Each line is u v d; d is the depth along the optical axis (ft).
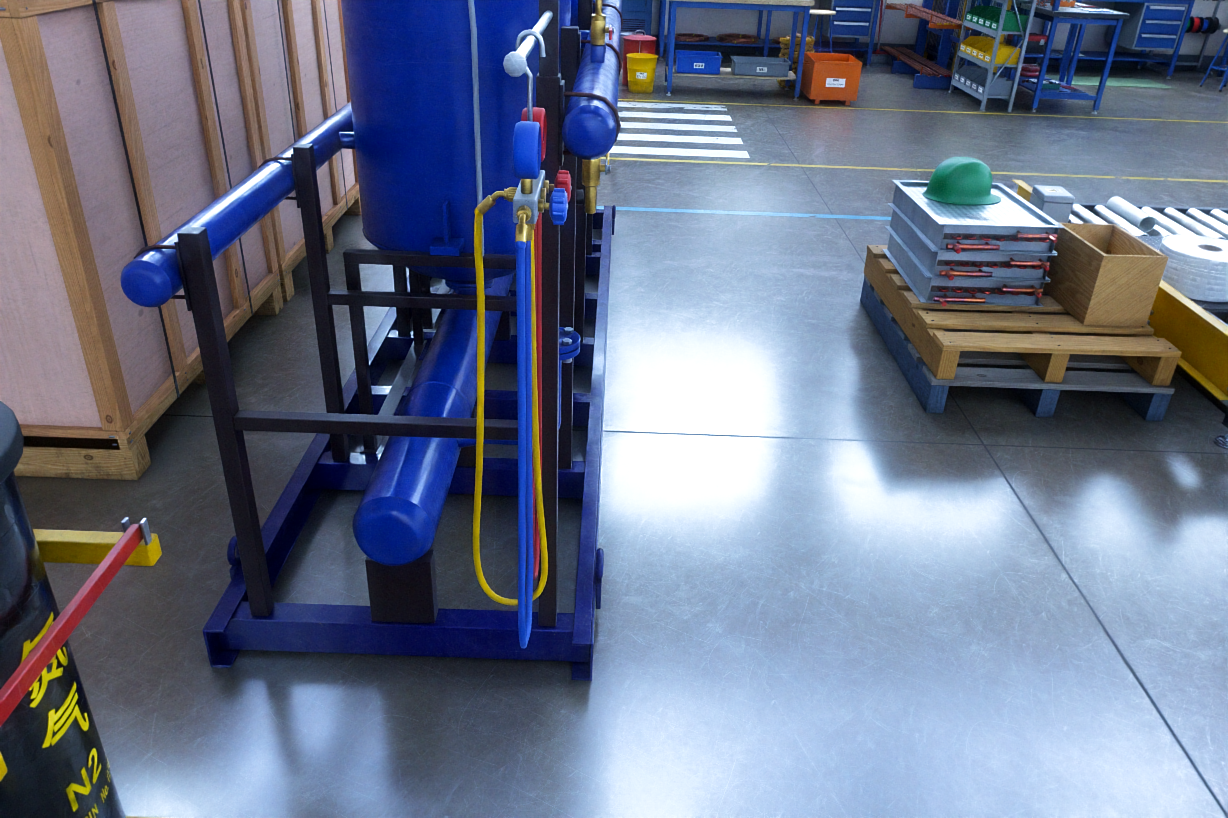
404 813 5.595
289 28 12.141
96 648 6.710
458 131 7.454
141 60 8.536
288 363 10.829
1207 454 9.695
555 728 6.206
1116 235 11.096
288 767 5.859
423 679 6.553
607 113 4.770
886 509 8.606
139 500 8.332
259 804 5.616
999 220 10.895
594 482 8.207
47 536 3.383
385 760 5.931
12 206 7.434
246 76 10.784
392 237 8.037
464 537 8.015
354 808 5.614
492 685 6.525
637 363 11.143
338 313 12.154
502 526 8.173
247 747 5.984
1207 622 7.368
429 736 6.112
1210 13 33.900
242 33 10.626
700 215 16.507
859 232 15.951
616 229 15.645
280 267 12.170
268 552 7.589
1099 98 26.152
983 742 6.225
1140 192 18.925
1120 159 21.463
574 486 8.471
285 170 7.114
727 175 19.004
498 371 10.831
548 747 6.066
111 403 8.198
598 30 5.899
